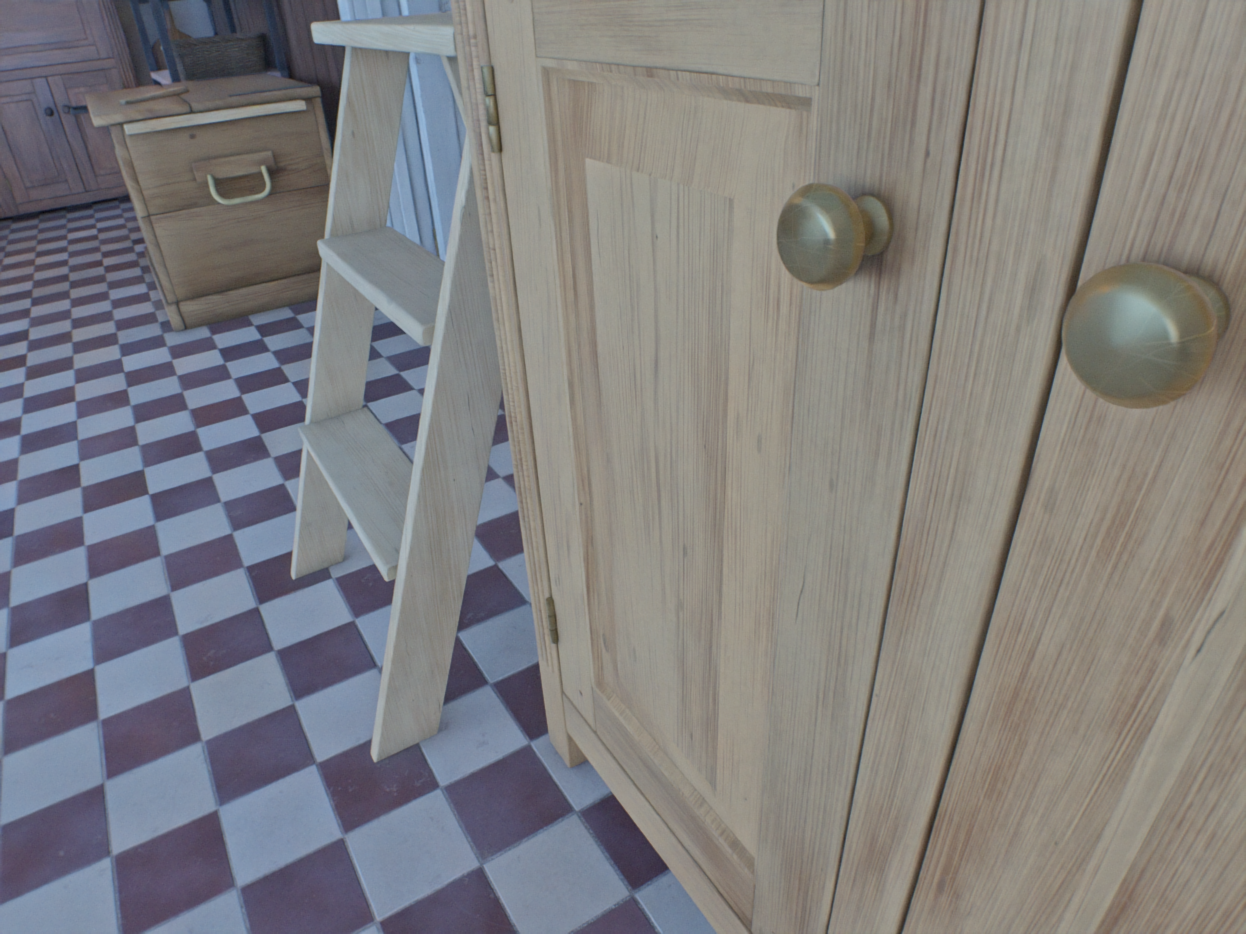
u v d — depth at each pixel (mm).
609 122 394
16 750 860
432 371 681
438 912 692
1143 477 216
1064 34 196
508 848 742
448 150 1972
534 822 764
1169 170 186
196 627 1022
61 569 1140
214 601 1064
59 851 753
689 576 466
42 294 2266
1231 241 180
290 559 1136
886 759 355
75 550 1178
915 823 351
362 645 981
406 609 766
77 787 816
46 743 867
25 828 775
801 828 443
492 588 1062
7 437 1506
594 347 481
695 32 313
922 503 289
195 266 1904
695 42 315
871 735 359
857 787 381
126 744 863
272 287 2009
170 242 1854
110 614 1051
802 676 394
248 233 1936
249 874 728
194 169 1806
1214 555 206
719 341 368
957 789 322
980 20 216
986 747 300
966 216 237
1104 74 191
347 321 982
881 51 244
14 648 1001
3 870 736
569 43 393
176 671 956
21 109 2940
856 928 424
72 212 3183
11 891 718
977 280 240
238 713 895
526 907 692
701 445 410
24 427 1538
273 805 791
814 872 446
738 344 359
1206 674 221
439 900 701
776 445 365
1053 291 221
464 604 1038
